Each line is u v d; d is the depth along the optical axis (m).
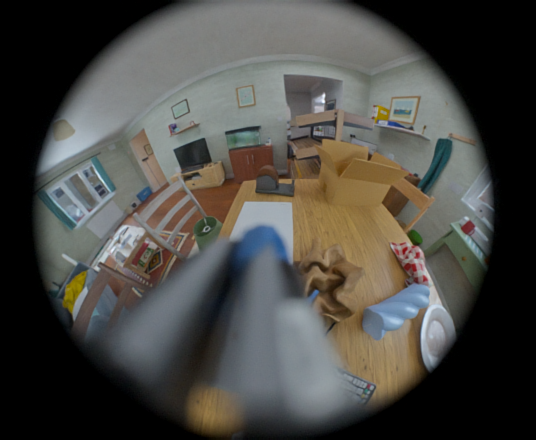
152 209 0.437
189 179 2.213
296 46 0.495
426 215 0.520
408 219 0.796
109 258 0.966
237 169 2.003
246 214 0.441
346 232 0.325
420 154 0.483
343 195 0.392
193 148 1.851
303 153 1.028
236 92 1.241
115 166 1.543
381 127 0.928
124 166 1.854
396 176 0.239
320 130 4.298
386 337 0.077
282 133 1.780
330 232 0.336
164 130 1.620
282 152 2.052
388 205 0.916
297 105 2.605
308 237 0.335
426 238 0.502
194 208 0.727
